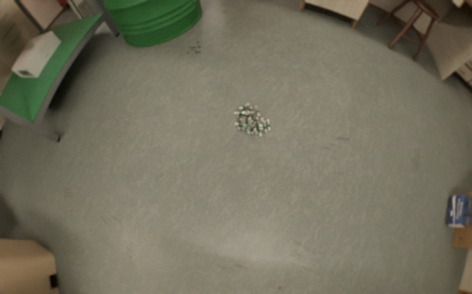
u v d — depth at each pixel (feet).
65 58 2.129
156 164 2.378
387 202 2.230
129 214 2.160
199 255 2.042
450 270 1.672
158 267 1.962
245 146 2.470
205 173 2.357
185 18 2.895
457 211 1.797
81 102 2.692
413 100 2.820
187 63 2.889
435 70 3.243
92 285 1.753
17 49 2.299
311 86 2.779
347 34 3.273
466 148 2.526
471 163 2.402
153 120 2.571
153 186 2.289
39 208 2.041
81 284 1.724
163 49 3.010
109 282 1.813
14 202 1.986
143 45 3.003
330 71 2.895
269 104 2.661
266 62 2.903
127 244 2.030
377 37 3.356
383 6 3.660
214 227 2.157
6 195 1.997
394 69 3.045
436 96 2.927
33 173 2.234
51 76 2.020
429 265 1.812
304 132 2.541
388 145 2.505
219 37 3.086
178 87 2.740
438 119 2.721
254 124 2.438
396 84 2.912
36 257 1.403
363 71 2.947
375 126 2.600
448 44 2.647
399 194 2.260
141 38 2.834
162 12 2.458
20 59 1.816
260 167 2.389
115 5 2.020
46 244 1.848
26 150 2.372
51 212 2.051
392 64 3.090
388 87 2.869
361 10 2.774
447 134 2.617
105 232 2.055
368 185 2.315
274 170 2.380
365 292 1.812
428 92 2.936
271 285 1.927
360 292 1.821
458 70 2.890
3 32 1.513
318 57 2.985
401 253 1.961
